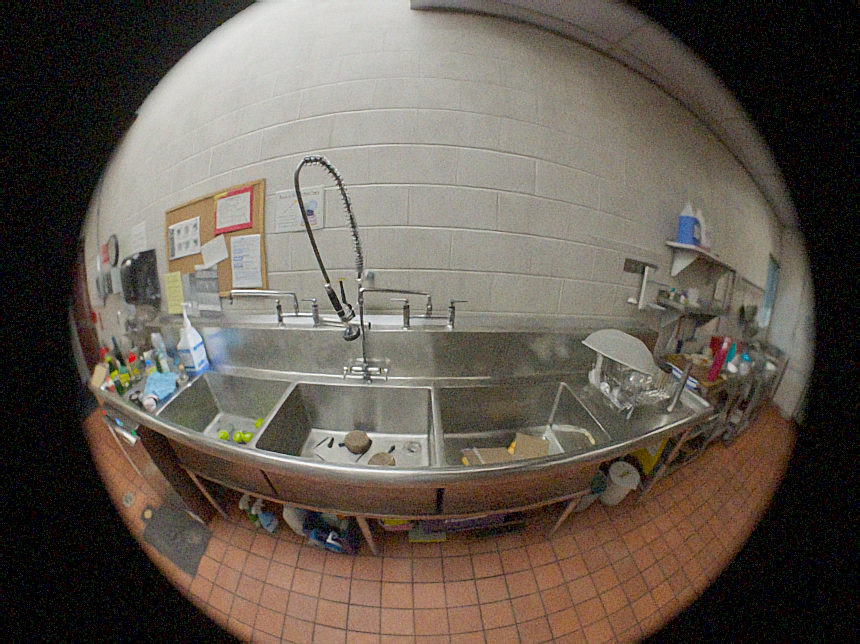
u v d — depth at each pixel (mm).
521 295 1239
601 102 868
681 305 1104
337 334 1098
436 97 868
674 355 1344
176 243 924
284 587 637
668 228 1150
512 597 738
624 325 1321
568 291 1251
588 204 1093
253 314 1152
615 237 1161
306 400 1117
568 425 1097
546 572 853
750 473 829
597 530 1045
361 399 1133
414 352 1157
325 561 873
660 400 929
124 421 477
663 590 455
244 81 652
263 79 682
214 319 1100
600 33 537
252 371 1103
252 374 1077
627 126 917
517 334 1168
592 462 671
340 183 757
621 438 768
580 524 1120
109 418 456
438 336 1139
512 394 1189
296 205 993
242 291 890
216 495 954
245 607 412
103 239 696
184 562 433
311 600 620
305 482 708
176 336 1006
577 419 1028
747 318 1400
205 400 990
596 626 438
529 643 453
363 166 968
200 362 979
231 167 857
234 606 380
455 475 629
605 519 1108
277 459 586
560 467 657
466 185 1038
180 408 778
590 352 1245
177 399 767
